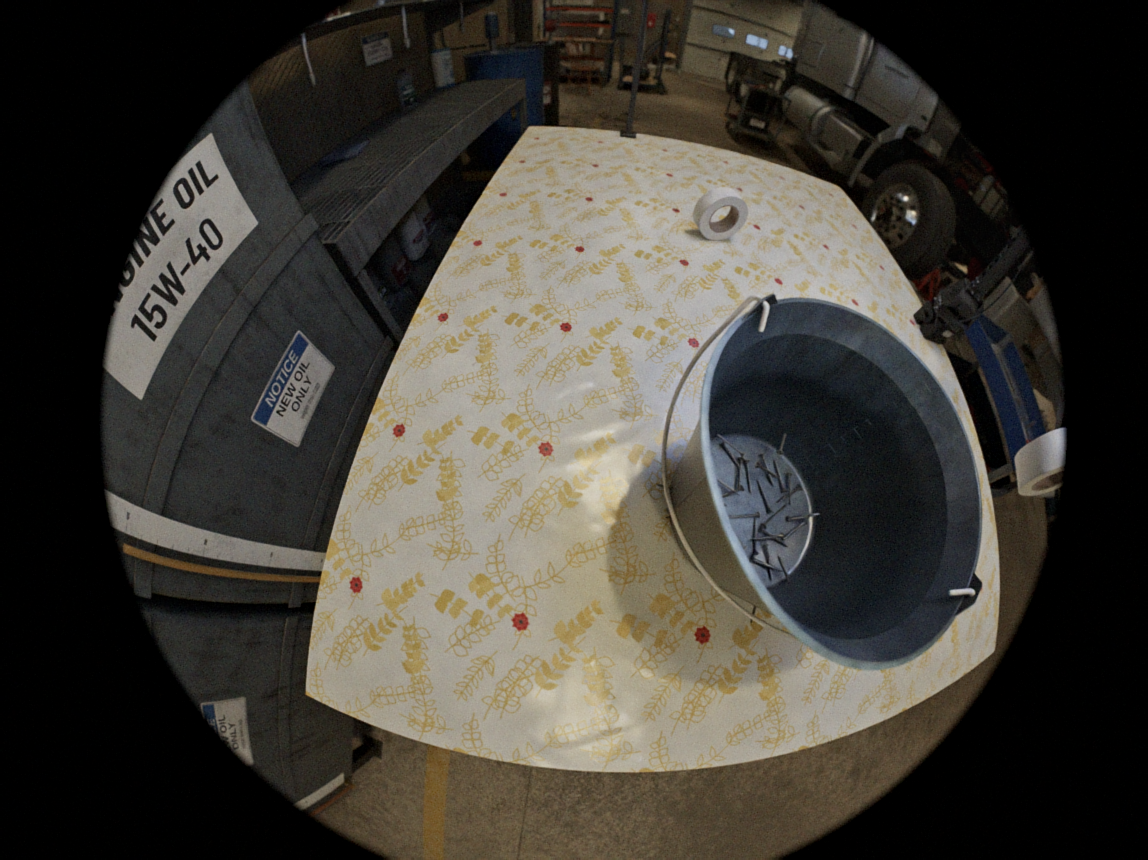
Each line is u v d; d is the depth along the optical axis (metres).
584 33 3.983
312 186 0.784
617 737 0.290
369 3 0.579
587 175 0.794
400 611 0.342
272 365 0.463
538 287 0.580
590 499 0.416
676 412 0.477
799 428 0.403
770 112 4.713
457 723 0.288
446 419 0.457
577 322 0.545
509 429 0.454
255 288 0.386
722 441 0.453
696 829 0.689
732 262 0.647
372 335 0.753
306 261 0.488
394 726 0.276
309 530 0.588
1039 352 0.808
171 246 0.202
